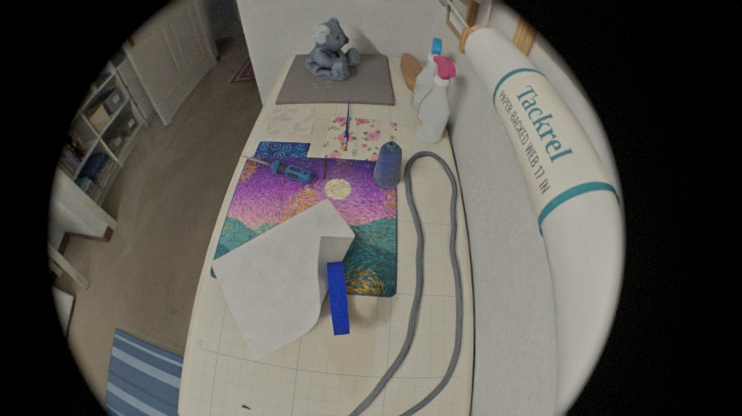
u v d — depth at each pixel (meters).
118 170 1.900
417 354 0.425
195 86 2.408
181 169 1.825
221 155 1.855
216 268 0.503
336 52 0.758
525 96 0.166
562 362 0.106
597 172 0.112
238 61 2.625
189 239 1.543
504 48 0.198
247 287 0.487
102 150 1.681
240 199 0.577
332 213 0.551
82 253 1.528
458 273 0.475
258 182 0.596
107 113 1.647
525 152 0.168
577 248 0.113
